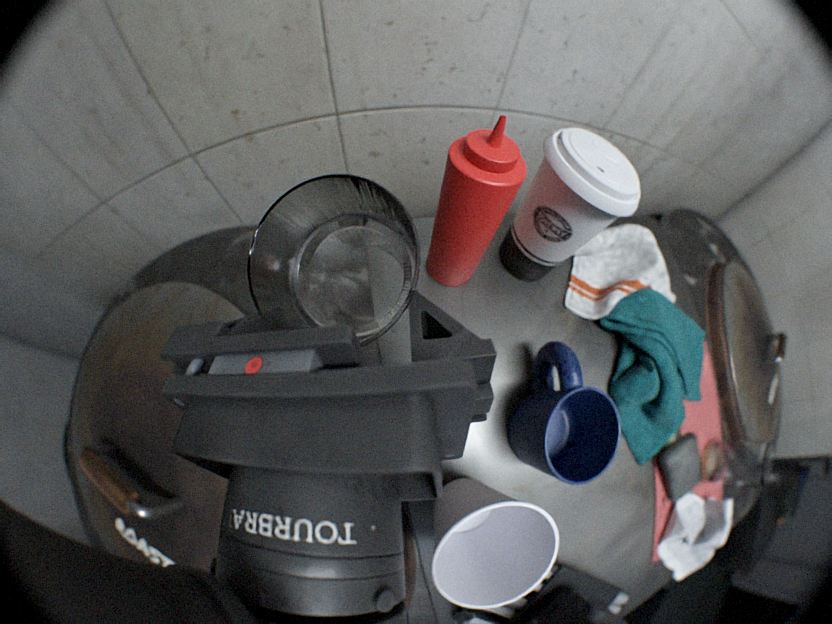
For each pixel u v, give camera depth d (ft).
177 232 1.065
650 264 0.862
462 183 0.502
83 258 0.801
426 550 0.668
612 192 0.472
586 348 0.932
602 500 0.739
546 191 0.604
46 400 1.211
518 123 0.952
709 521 0.573
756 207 1.263
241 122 0.687
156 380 0.613
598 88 0.727
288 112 0.725
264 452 0.171
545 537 0.438
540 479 0.767
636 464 0.787
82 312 1.235
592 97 0.779
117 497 0.307
